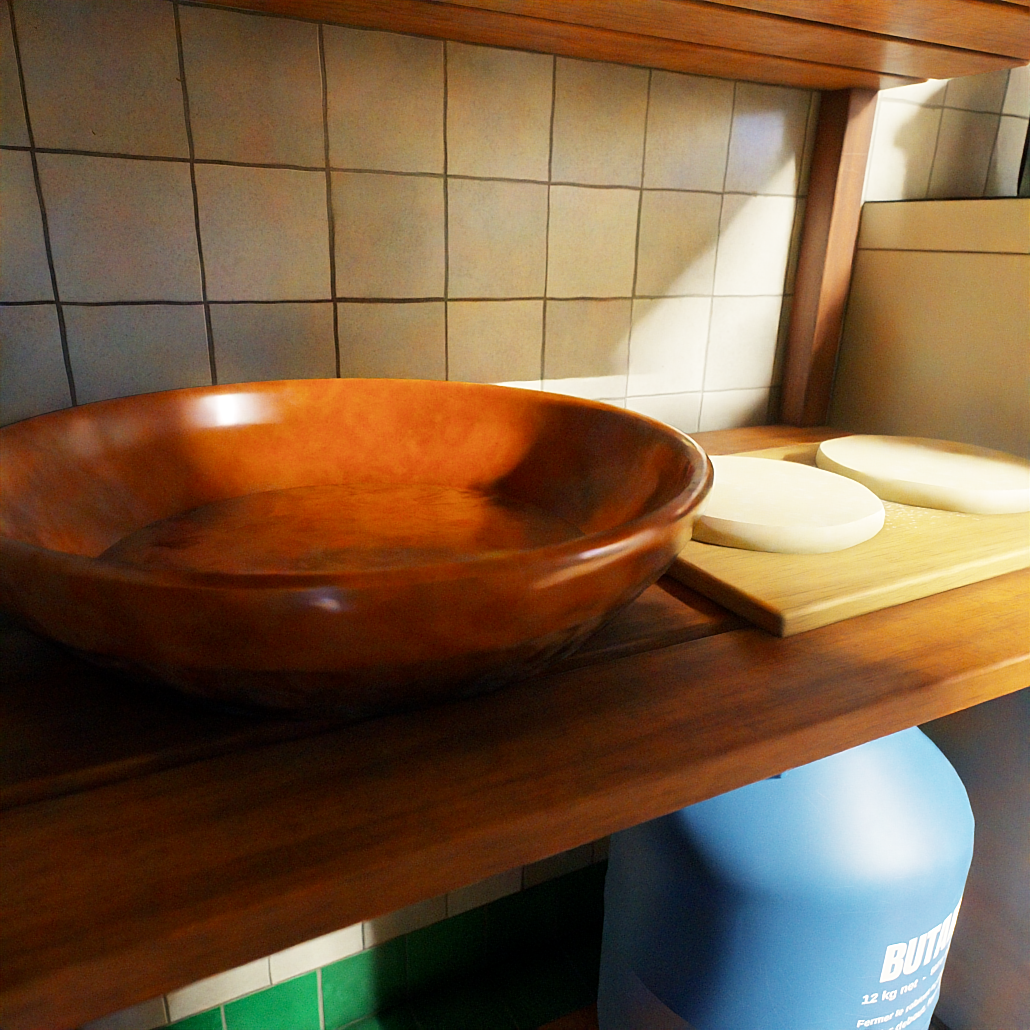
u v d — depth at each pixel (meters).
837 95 0.807
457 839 0.278
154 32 0.559
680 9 0.537
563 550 0.301
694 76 0.756
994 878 0.865
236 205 0.614
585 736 0.336
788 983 0.614
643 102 0.741
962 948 0.912
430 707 0.350
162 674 0.308
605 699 0.363
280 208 0.629
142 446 0.541
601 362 0.806
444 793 0.299
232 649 0.283
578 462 0.564
